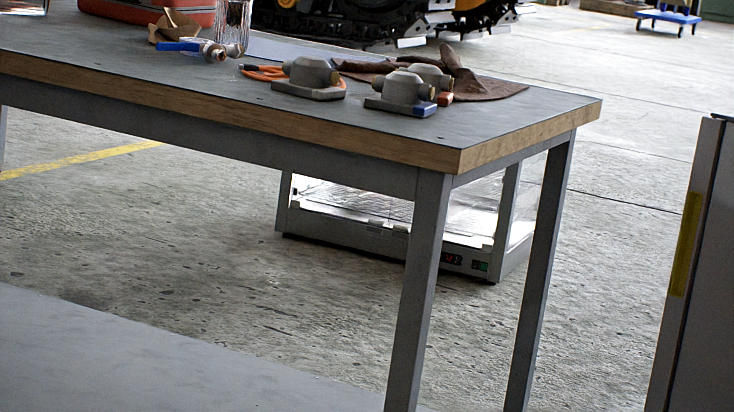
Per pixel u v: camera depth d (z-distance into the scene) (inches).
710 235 99.36
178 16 101.76
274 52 104.48
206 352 114.36
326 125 79.98
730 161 97.84
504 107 93.79
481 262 170.84
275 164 83.09
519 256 179.64
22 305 119.26
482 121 86.78
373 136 78.87
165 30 99.02
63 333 114.00
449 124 83.96
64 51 90.95
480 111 90.61
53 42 94.16
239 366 112.27
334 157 81.41
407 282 80.76
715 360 99.91
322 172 81.89
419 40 371.40
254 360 114.10
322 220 177.28
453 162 77.13
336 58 104.87
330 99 86.36
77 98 88.20
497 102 95.59
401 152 78.32
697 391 101.10
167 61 92.90
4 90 90.46
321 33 379.21
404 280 80.82
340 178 81.47
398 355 81.75
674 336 102.01
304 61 86.24
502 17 423.66
